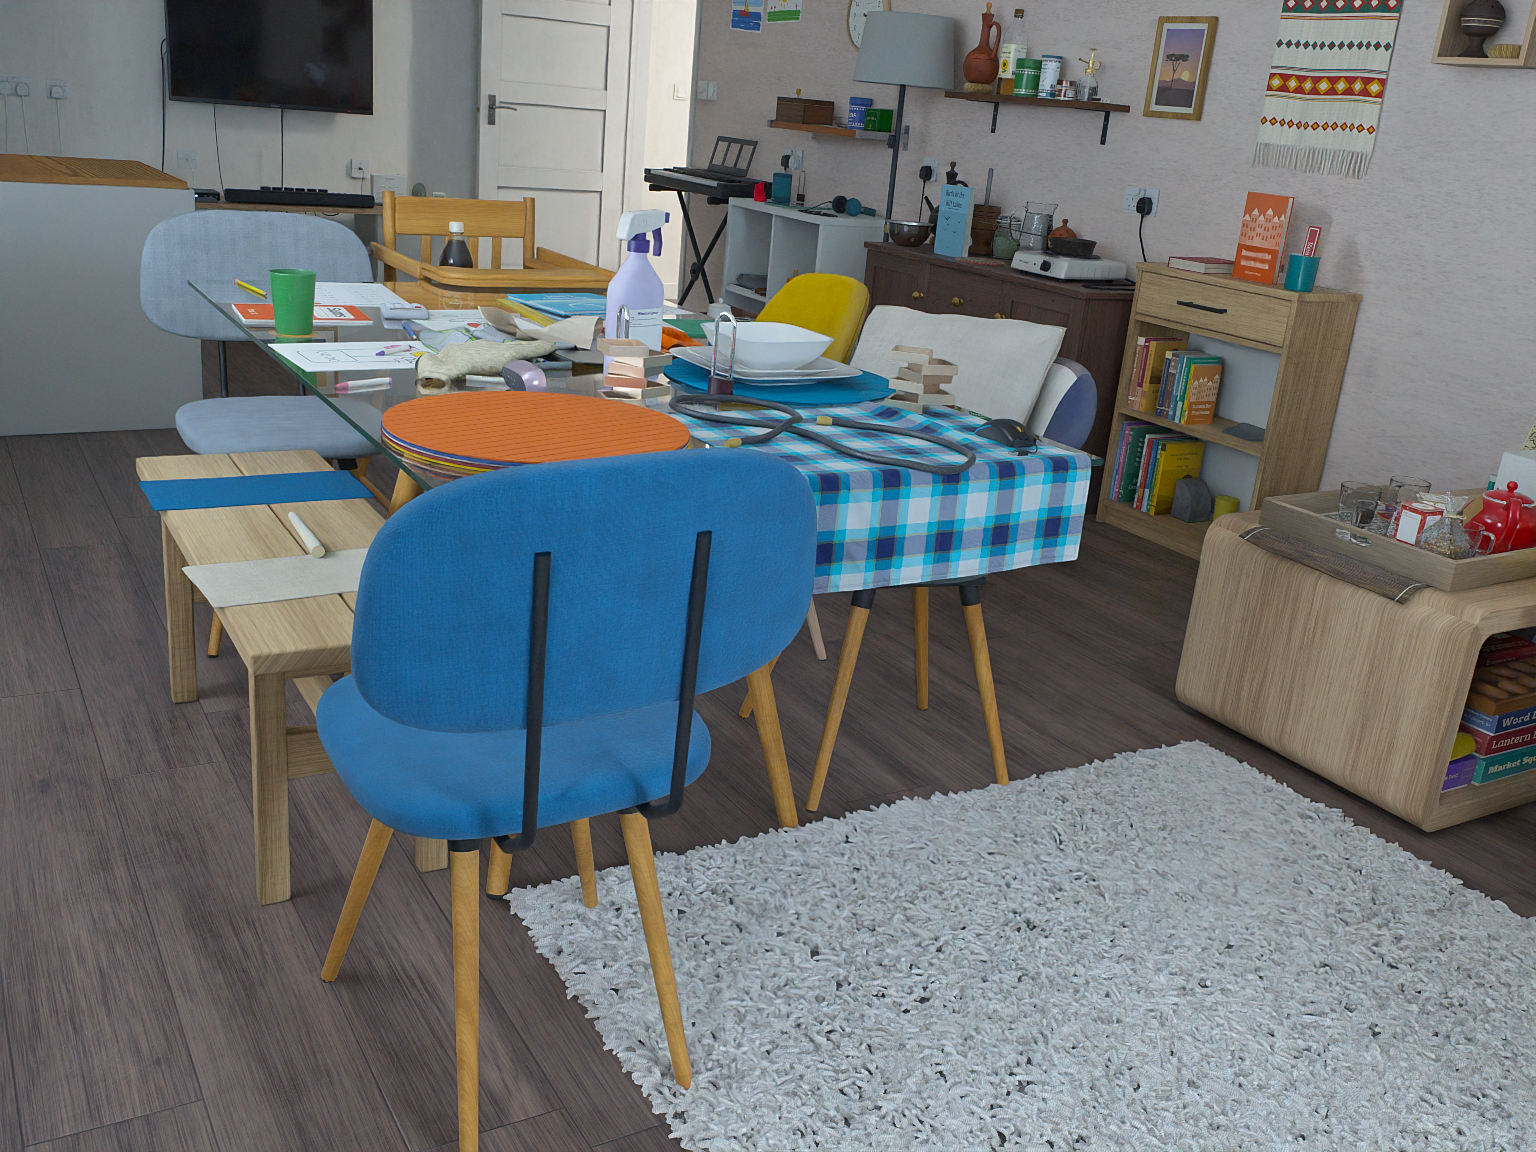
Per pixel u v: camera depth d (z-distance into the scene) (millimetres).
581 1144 1664
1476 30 3465
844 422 2013
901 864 2304
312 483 2563
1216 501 4247
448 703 1341
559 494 1286
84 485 3924
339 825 2306
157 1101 1669
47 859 2136
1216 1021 1964
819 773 2484
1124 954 2110
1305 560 2715
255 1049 1771
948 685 3102
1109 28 4627
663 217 2149
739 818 2448
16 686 2688
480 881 2184
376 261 7017
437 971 1957
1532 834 2661
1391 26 3752
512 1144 1654
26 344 4275
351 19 6926
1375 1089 1850
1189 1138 1729
